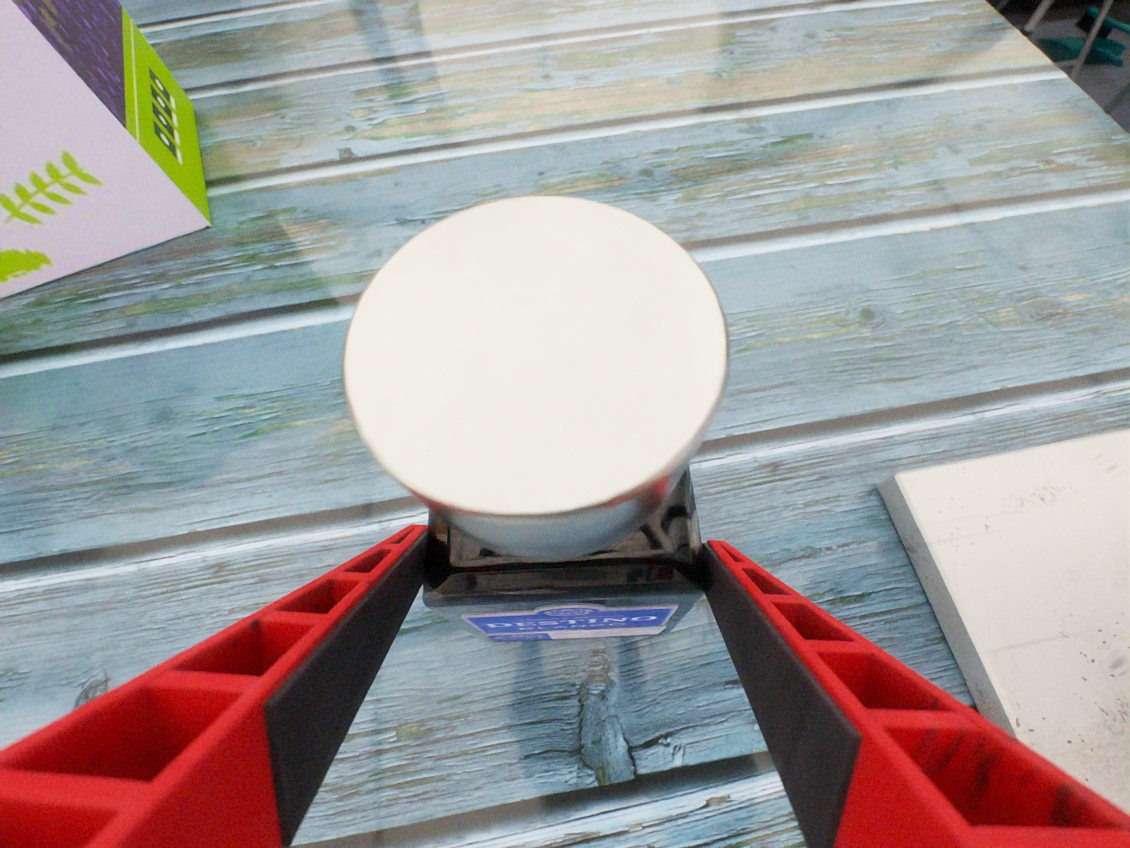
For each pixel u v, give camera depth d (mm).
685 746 181
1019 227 286
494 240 52
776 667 63
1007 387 240
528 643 198
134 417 251
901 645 192
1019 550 190
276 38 408
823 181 308
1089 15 1782
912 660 190
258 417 248
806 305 266
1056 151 314
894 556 207
